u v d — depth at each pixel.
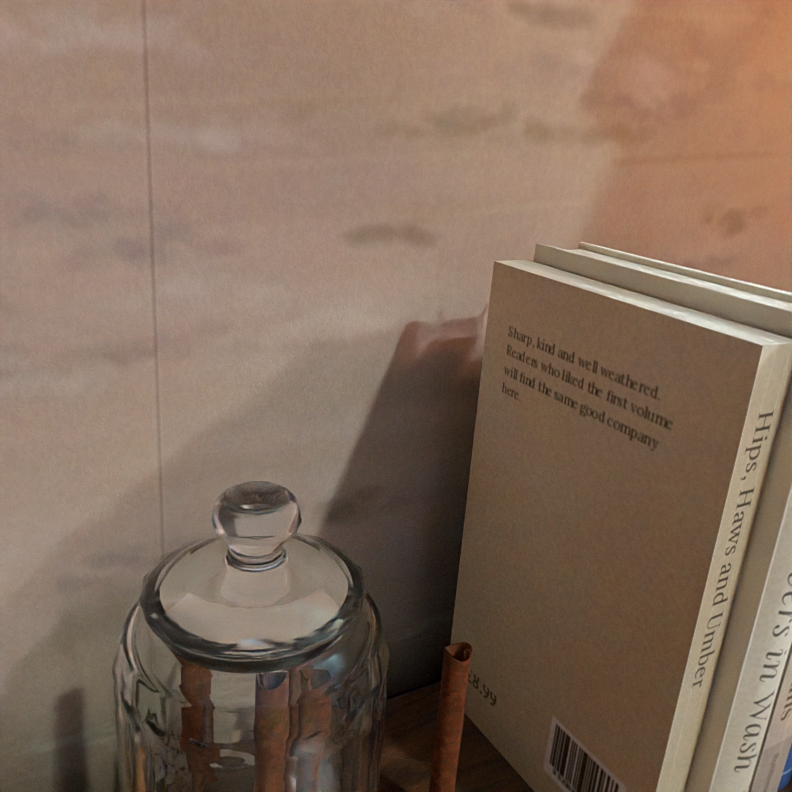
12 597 0.354
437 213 0.401
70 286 0.322
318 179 0.362
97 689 0.392
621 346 0.308
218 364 0.367
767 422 0.272
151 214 0.329
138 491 0.368
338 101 0.355
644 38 0.432
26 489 0.341
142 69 0.309
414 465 0.449
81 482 0.352
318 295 0.382
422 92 0.375
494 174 0.411
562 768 0.371
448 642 0.515
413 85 0.371
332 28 0.342
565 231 0.449
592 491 0.332
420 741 0.418
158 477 0.371
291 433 0.400
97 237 0.322
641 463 0.306
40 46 0.290
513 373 0.368
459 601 0.432
